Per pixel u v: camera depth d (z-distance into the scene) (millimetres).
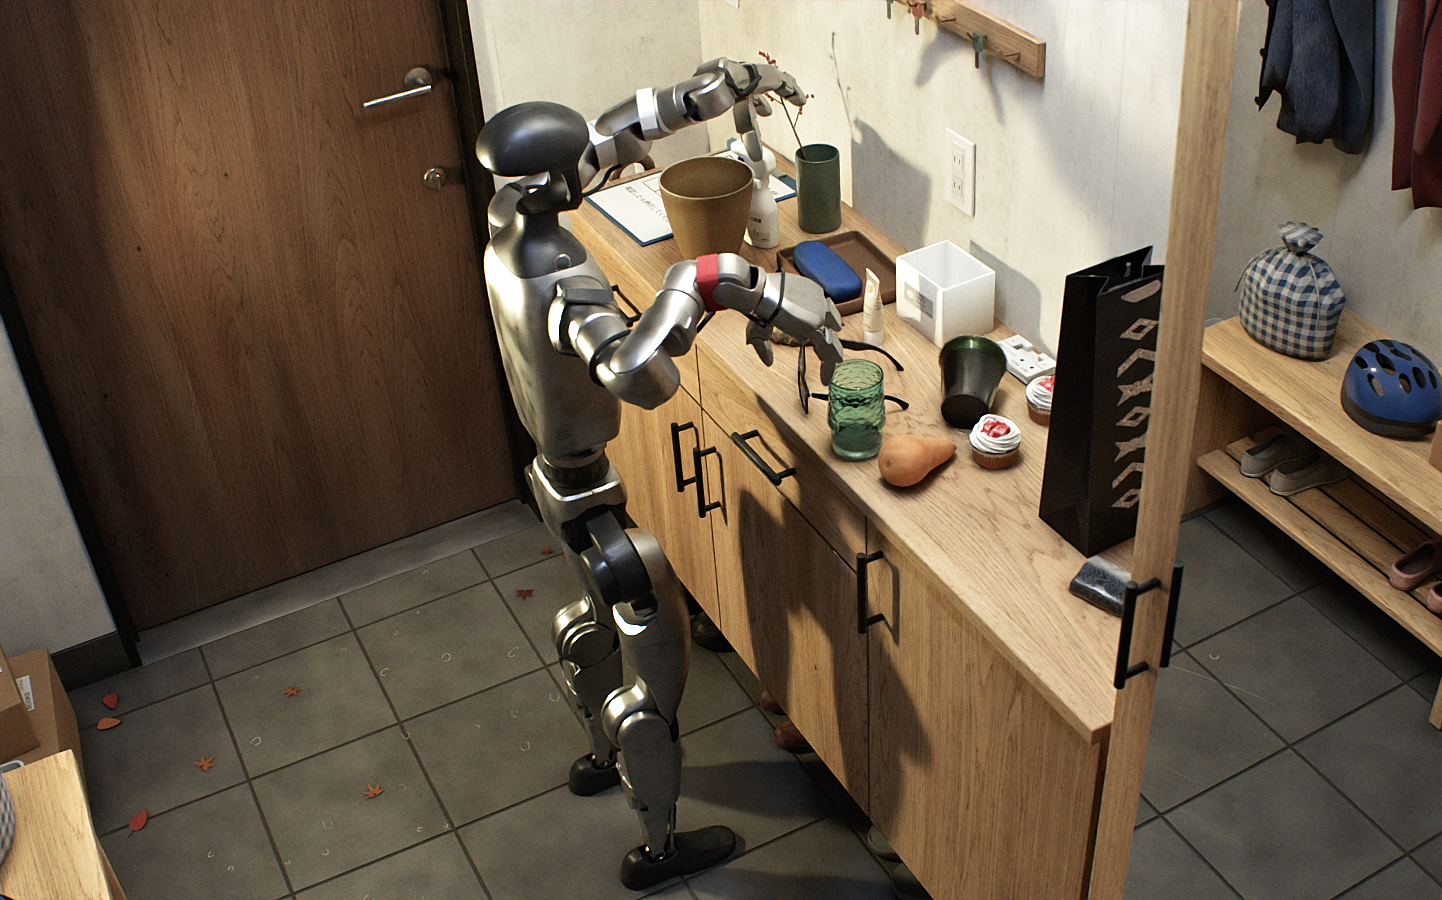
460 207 3073
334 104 2842
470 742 2928
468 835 2747
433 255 3100
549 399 2097
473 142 2937
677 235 2496
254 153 2817
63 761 2341
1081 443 1908
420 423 3286
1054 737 1828
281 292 2985
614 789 2815
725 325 2420
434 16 2845
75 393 2884
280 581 3326
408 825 2772
